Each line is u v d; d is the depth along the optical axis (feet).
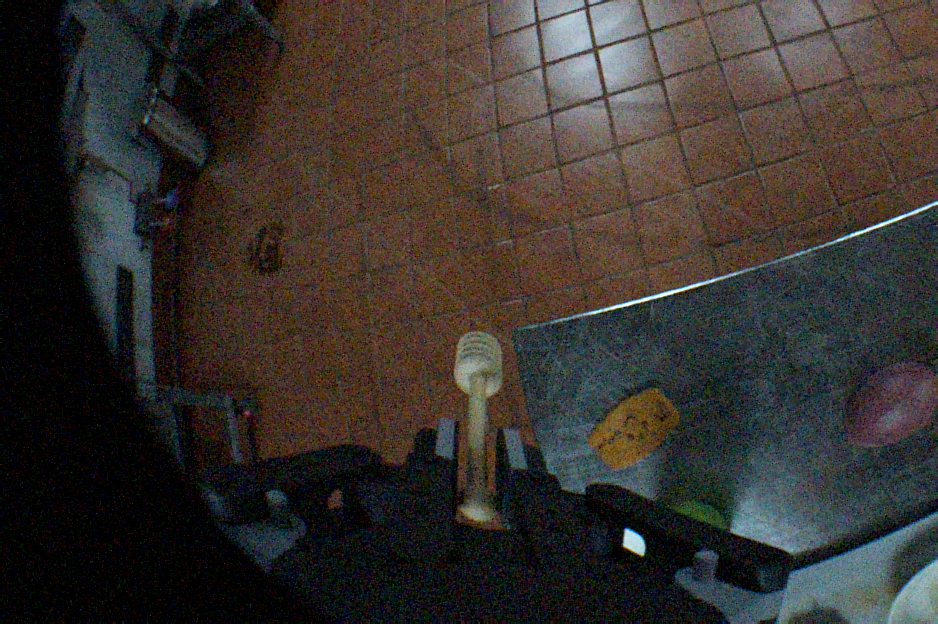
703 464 1.315
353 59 6.035
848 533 1.163
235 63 6.430
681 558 0.331
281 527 0.209
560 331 1.535
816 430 1.325
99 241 3.647
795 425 1.340
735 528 1.213
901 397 1.171
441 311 4.531
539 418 1.414
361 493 0.318
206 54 6.688
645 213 4.784
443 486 0.315
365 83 5.835
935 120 4.841
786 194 4.714
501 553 0.270
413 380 4.236
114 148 4.338
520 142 5.240
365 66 5.953
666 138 5.083
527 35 5.816
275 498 0.217
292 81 6.054
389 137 5.450
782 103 5.109
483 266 4.700
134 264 4.209
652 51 5.532
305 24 6.488
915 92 4.990
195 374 4.247
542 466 0.471
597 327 1.531
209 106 6.144
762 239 4.562
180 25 6.224
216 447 3.795
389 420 4.058
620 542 0.387
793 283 1.529
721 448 1.332
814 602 1.058
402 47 5.994
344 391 4.191
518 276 4.636
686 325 1.509
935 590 0.992
